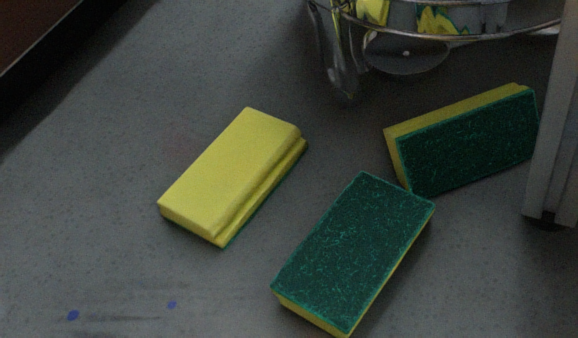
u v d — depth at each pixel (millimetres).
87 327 597
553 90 460
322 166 701
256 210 663
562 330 554
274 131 690
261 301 599
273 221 658
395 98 760
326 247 588
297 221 655
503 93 649
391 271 566
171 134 754
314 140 726
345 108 756
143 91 808
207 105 781
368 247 584
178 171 715
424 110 743
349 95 745
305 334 573
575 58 427
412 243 616
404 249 579
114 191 704
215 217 622
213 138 743
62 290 626
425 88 767
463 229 631
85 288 625
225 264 629
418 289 593
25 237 673
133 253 647
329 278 566
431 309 578
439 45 809
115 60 854
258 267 623
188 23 894
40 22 731
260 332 578
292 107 765
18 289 631
